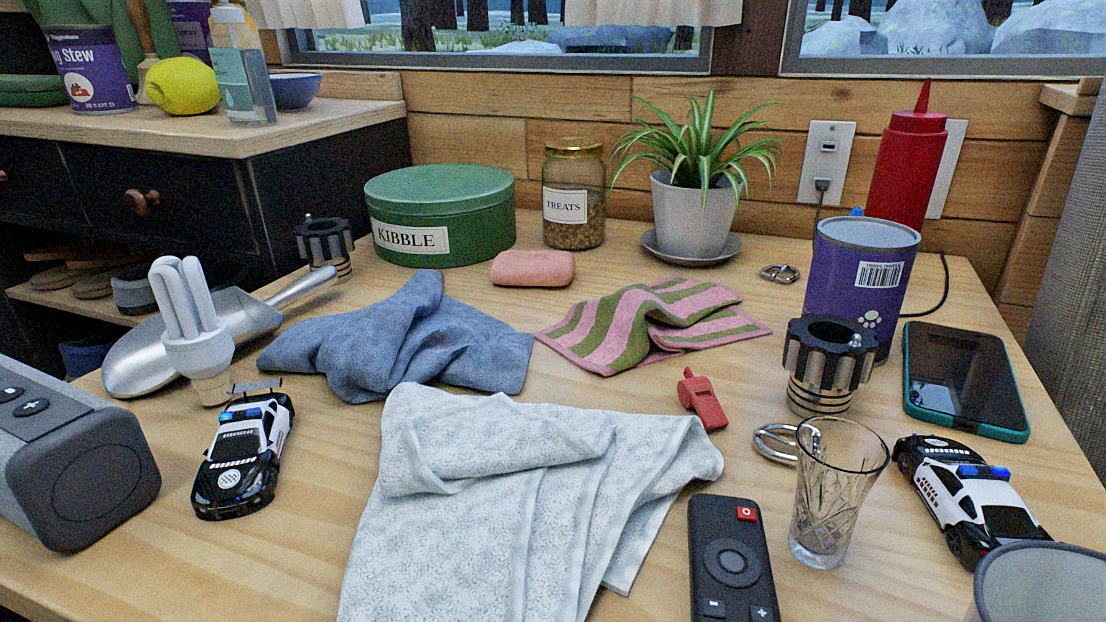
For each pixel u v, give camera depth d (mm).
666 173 721
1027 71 627
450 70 859
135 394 458
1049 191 571
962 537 313
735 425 424
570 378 481
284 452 406
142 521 353
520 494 318
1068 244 508
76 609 302
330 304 612
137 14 852
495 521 302
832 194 725
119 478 343
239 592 308
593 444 363
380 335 456
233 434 379
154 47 883
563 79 798
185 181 714
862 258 447
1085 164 501
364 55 923
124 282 890
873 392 457
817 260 480
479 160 900
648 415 401
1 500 327
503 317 580
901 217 579
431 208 658
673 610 294
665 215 675
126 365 490
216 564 324
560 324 559
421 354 479
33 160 813
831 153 706
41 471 308
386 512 330
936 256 702
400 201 660
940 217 692
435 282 608
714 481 374
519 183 890
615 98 782
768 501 358
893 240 459
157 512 359
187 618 296
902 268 449
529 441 343
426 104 895
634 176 817
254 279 933
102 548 336
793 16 684
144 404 459
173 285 400
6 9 1014
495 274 632
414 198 667
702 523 324
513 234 752
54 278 994
